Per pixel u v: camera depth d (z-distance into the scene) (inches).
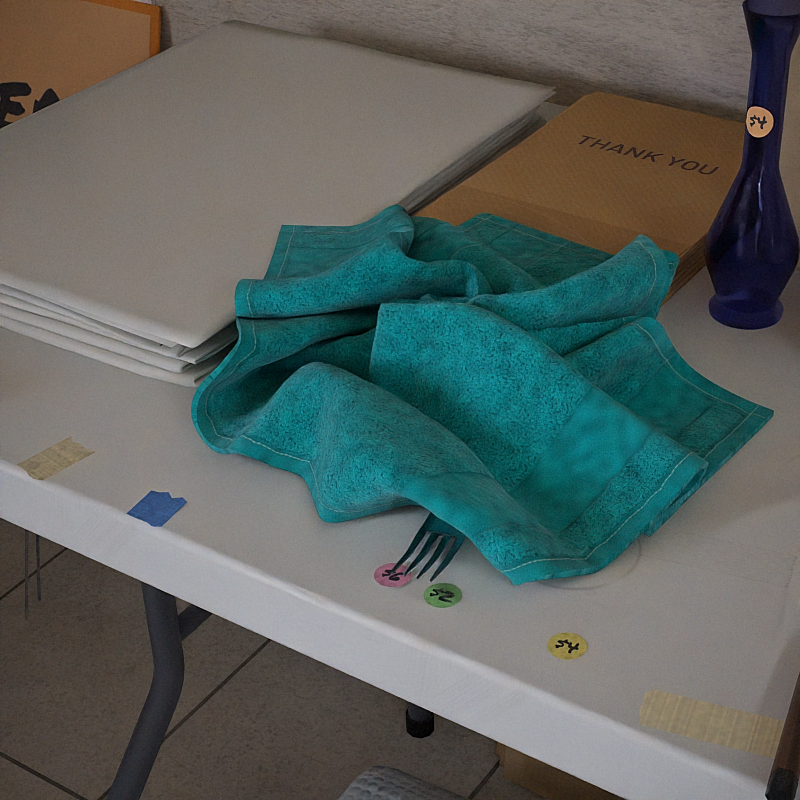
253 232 40.92
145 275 39.11
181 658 49.89
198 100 48.44
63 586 76.66
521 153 45.02
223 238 40.68
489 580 30.92
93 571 77.55
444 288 37.38
